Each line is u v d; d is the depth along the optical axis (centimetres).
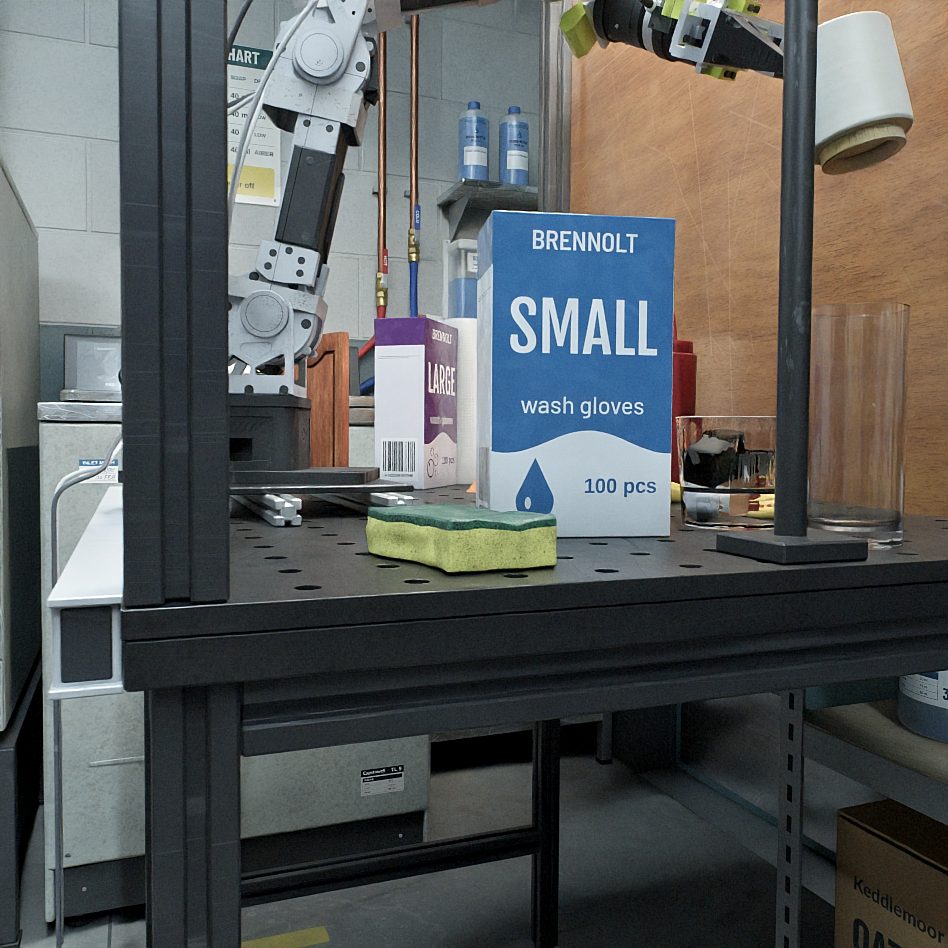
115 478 149.1
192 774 36.9
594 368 58.5
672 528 65.5
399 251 242.7
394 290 242.6
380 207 235.9
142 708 152.2
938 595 49.7
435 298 247.1
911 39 79.0
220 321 34.9
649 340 59.0
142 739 152.4
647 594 42.5
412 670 39.4
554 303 57.9
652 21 75.5
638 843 186.6
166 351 35.0
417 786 171.6
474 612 39.2
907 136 79.5
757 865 177.4
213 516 35.1
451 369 118.4
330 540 56.6
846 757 99.1
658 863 177.9
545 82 141.7
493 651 39.8
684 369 97.2
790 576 45.7
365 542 55.7
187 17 34.1
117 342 203.5
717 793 211.9
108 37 213.5
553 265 57.8
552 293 57.9
